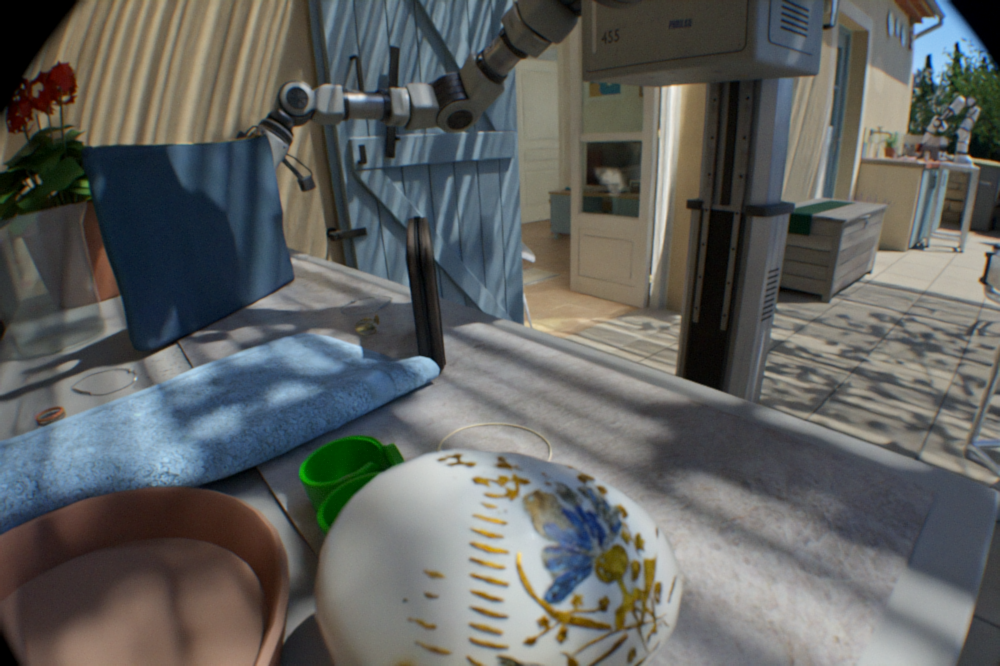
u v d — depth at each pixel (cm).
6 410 35.4
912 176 434.0
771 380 221.8
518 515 11.9
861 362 235.3
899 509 21.4
